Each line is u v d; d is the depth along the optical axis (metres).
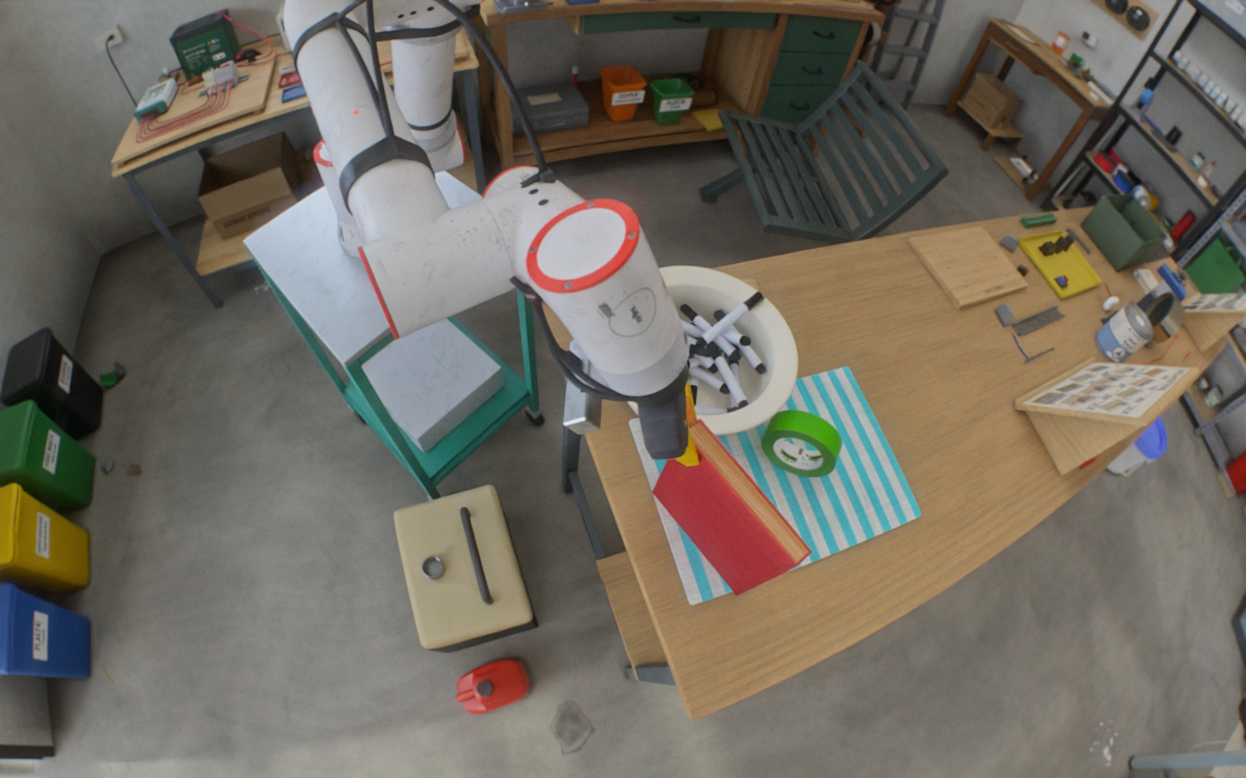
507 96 1.829
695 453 0.552
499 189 0.415
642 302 0.341
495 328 1.928
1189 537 1.541
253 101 1.344
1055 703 1.261
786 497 0.756
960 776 1.179
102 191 1.849
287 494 1.578
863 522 0.738
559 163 2.425
